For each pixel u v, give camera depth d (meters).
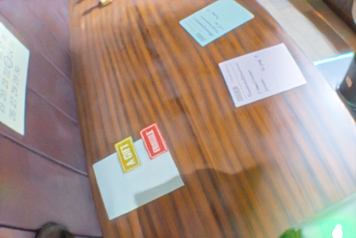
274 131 0.358
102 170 0.409
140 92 0.454
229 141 0.372
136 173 0.390
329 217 0.196
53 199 0.291
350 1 1.186
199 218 0.337
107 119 0.450
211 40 0.458
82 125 0.462
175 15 0.517
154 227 0.348
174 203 0.356
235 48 0.438
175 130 0.404
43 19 0.472
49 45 0.463
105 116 0.455
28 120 0.310
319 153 0.325
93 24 0.591
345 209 0.193
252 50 0.427
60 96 0.434
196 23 0.487
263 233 0.304
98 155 0.425
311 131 0.341
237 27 0.458
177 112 0.416
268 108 0.375
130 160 0.401
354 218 0.186
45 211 0.264
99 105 0.470
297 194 0.312
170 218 0.348
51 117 0.375
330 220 0.194
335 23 1.420
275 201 0.317
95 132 0.446
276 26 0.435
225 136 0.377
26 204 0.238
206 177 0.359
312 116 0.349
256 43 0.431
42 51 0.424
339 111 0.339
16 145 0.265
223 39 0.454
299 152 0.335
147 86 0.456
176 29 0.498
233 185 0.344
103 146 0.429
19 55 0.337
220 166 0.360
